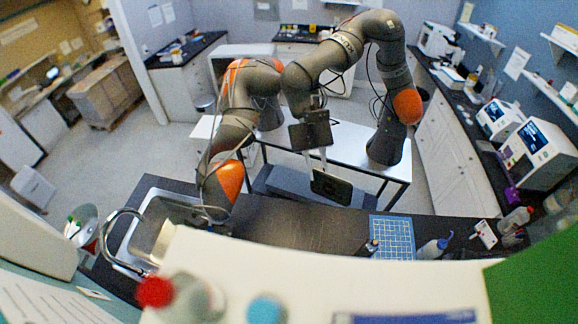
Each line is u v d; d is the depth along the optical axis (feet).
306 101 2.084
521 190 2.960
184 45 8.413
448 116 5.364
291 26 8.734
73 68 8.944
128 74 9.293
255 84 2.314
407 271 0.940
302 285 0.932
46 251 1.054
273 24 9.177
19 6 4.816
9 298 0.418
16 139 5.844
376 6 7.608
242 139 2.185
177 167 7.363
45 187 5.799
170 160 7.598
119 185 6.744
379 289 0.893
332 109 9.575
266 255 1.038
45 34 7.025
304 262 1.012
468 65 6.407
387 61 2.379
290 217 2.985
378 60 2.519
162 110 8.586
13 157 5.739
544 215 2.562
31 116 6.561
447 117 5.420
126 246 2.539
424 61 7.163
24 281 0.666
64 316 0.658
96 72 8.340
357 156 3.868
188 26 9.022
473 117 4.697
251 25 9.342
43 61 7.460
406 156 3.856
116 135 8.762
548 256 0.475
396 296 0.859
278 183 5.925
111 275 2.211
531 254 0.567
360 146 4.041
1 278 0.488
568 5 1.865
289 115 4.691
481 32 4.812
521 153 2.881
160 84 7.616
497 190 3.092
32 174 5.167
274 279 0.953
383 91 10.824
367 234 2.770
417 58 7.439
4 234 0.709
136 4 5.539
